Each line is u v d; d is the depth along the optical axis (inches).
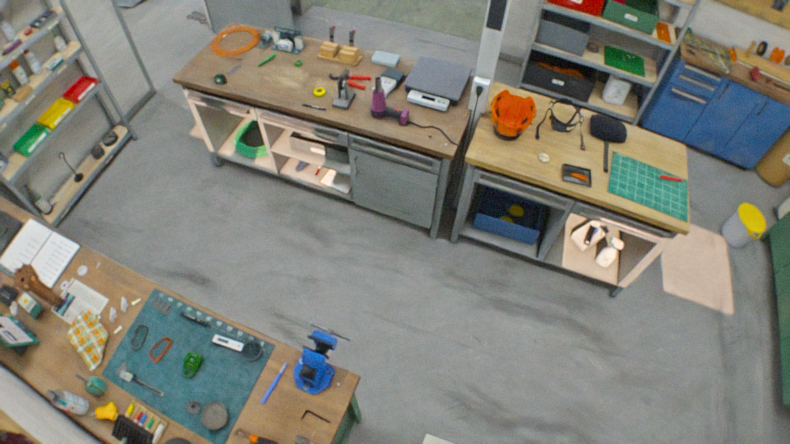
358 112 91.38
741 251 113.96
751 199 125.25
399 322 102.36
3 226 72.30
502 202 113.63
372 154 95.22
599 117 88.91
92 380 55.49
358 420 84.39
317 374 58.00
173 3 183.70
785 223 104.03
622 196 80.44
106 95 125.32
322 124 98.62
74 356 60.28
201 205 119.77
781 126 110.71
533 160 84.96
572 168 83.96
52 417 50.52
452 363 97.08
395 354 98.10
